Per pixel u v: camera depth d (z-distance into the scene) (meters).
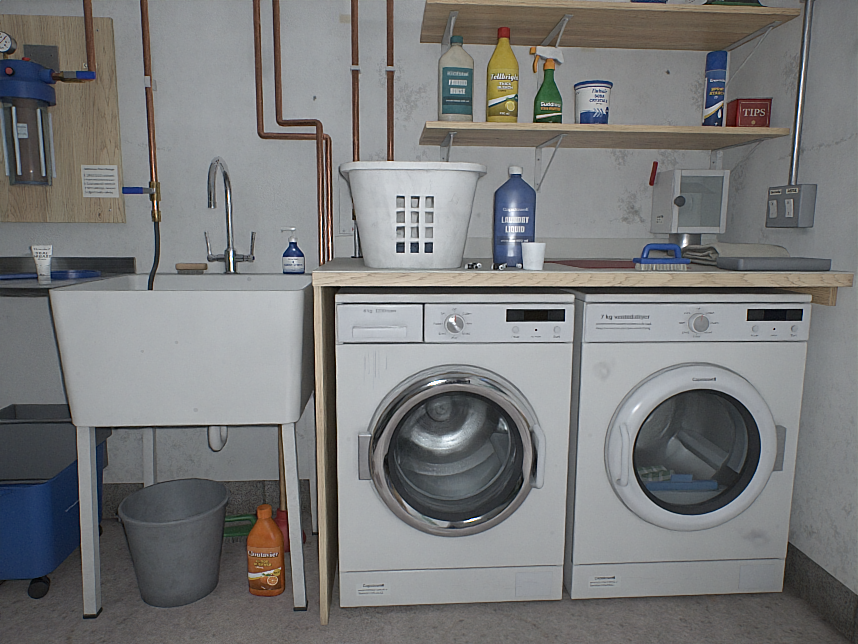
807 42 1.649
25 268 1.995
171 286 1.929
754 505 1.670
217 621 1.596
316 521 2.039
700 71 2.064
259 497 2.183
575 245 2.106
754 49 1.867
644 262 1.493
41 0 1.895
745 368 1.609
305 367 1.631
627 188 2.105
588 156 2.080
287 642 1.517
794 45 1.737
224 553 1.929
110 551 1.936
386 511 1.599
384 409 1.523
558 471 1.616
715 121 1.772
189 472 2.147
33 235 1.995
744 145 1.981
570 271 1.463
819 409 1.641
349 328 1.518
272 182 2.022
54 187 1.940
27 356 2.050
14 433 1.838
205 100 1.970
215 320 1.483
